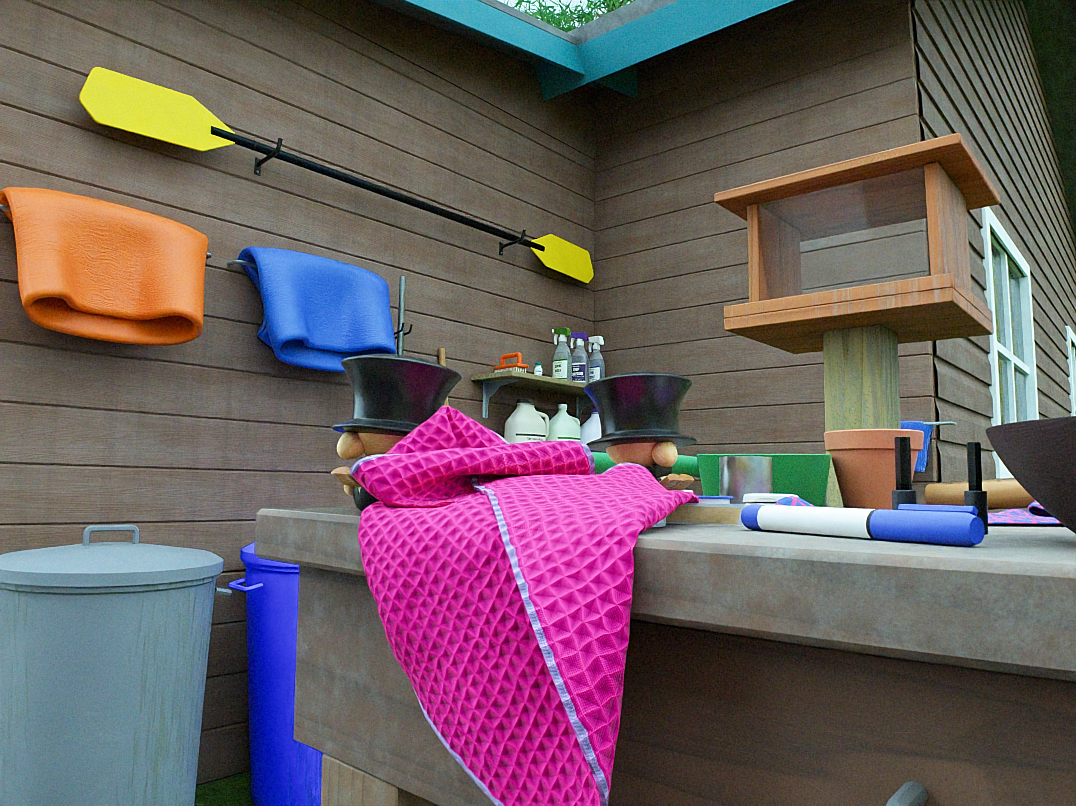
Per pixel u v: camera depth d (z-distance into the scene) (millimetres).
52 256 1716
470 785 444
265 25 2386
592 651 328
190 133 2111
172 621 1579
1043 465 306
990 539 358
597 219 3674
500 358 3124
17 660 1459
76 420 1913
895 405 1173
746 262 3126
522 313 3243
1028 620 243
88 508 1922
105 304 1867
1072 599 235
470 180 3053
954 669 280
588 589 343
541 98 3427
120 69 2037
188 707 1630
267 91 2382
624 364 3489
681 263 3334
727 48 3273
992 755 268
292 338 2152
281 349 2226
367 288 2450
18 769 1447
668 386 622
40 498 1838
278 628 1909
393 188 2751
